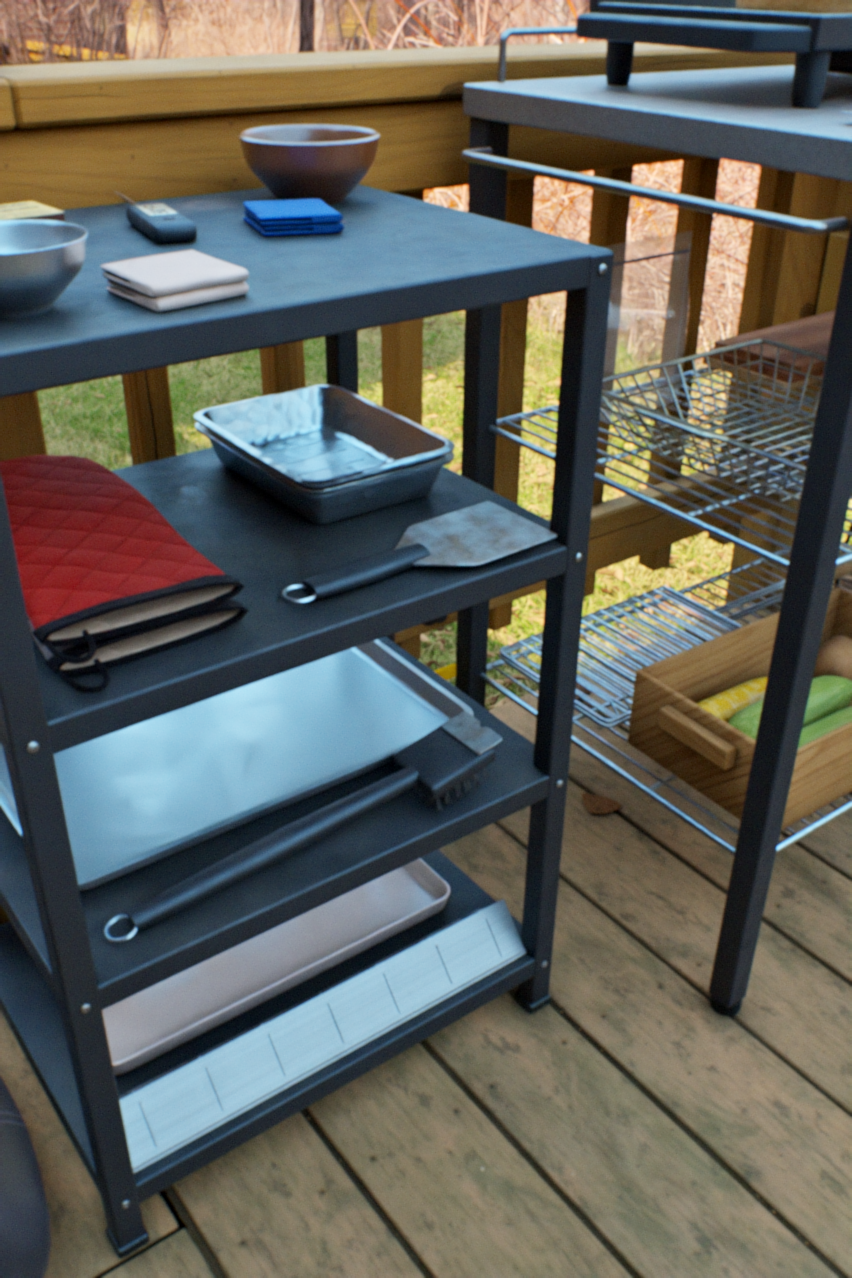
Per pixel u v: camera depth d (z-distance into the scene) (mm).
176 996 1173
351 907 1286
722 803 1252
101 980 879
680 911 1405
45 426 3801
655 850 1501
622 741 1707
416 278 787
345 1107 1160
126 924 930
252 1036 1082
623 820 1552
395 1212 1063
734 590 2097
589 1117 1154
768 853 1154
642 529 1697
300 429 1178
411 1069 1200
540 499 3331
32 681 730
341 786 1087
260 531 1002
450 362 4464
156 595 803
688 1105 1166
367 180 1192
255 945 1235
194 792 1075
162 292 700
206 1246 1036
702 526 1098
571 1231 1048
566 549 983
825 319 1601
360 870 997
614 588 2873
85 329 674
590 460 952
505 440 1513
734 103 1024
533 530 989
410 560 932
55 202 1018
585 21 1074
